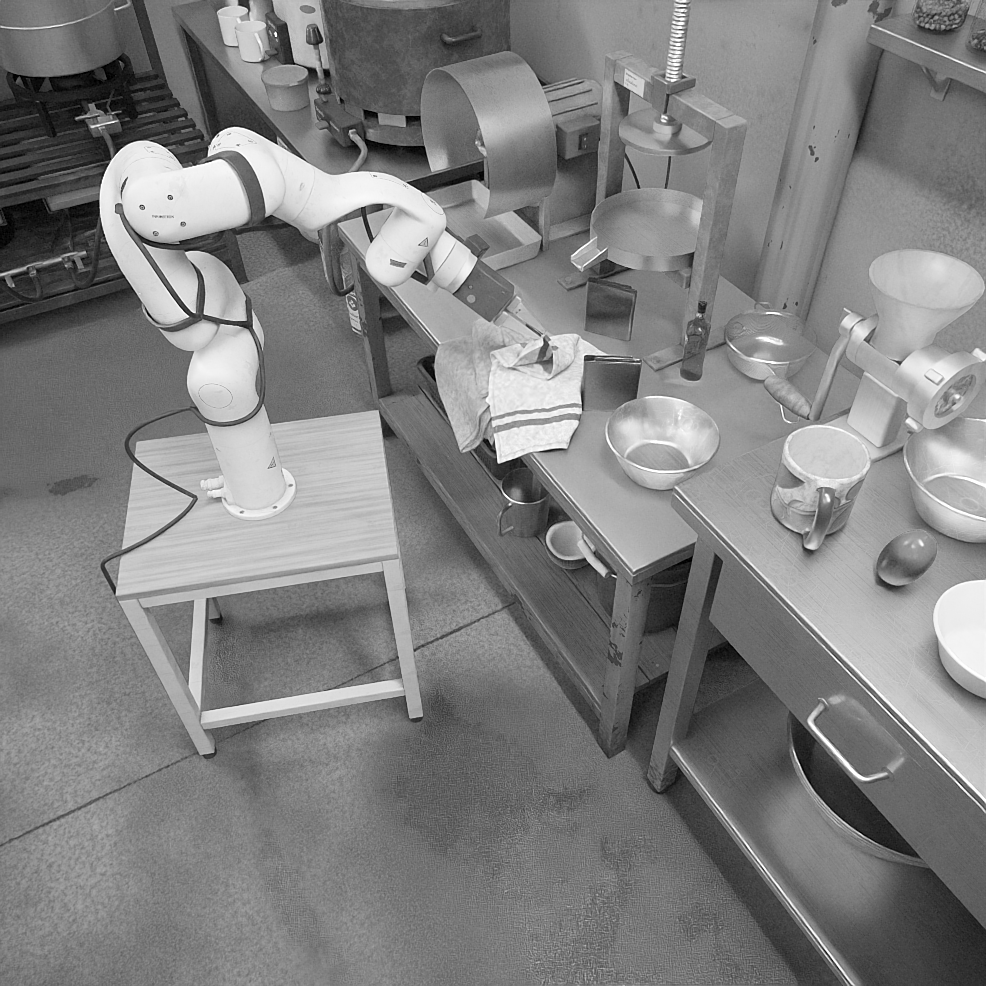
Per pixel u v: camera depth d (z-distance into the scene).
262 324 2.837
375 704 1.904
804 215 1.648
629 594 1.424
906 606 1.047
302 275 3.020
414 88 2.127
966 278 1.079
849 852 1.474
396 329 2.804
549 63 2.385
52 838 1.729
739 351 1.593
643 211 1.730
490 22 2.108
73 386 2.648
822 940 1.386
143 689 1.944
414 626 2.037
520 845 1.694
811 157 1.575
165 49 3.082
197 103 3.238
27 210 3.061
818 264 1.737
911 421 1.108
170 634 2.040
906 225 1.586
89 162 2.617
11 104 2.879
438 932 1.594
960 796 0.917
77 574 2.166
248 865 1.683
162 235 1.128
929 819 0.995
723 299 1.810
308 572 1.481
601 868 1.662
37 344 2.789
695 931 1.586
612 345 1.718
